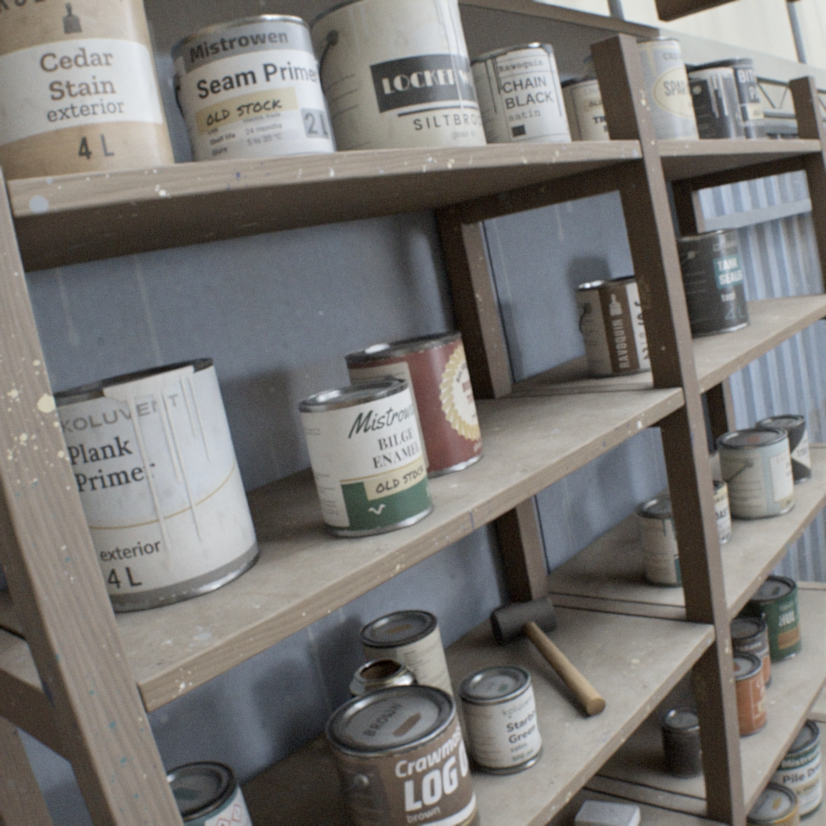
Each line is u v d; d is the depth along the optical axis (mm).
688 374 1201
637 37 2020
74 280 961
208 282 1097
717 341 1528
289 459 1181
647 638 1253
